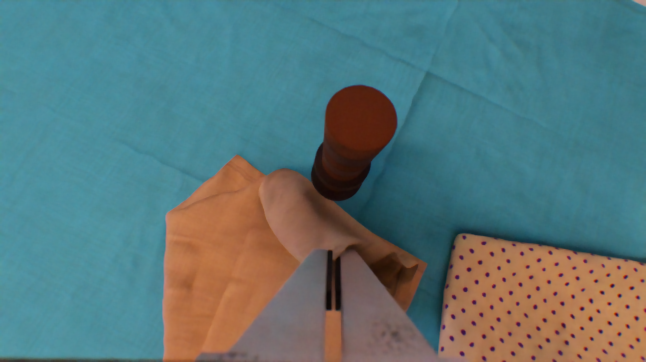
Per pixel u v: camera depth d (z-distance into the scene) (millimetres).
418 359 86
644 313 330
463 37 399
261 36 377
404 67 383
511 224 349
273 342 96
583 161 373
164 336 290
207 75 361
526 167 366
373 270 322
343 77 373
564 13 419
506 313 314
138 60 358
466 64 390
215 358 86
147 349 296
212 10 380
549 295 325
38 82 344
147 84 353
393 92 374
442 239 340
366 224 337
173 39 367
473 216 348
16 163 323
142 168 332
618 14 425
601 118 388
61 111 339
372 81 375
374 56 383
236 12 382
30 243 308
